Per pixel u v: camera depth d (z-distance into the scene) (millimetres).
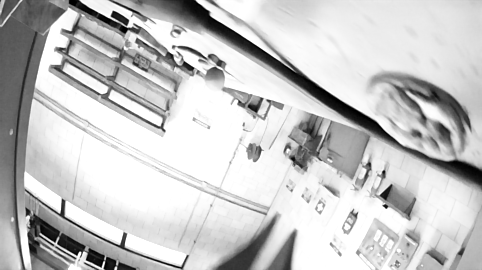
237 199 4387
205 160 3969
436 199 1471
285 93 306
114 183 3502
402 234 1770
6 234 405
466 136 51
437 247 1229
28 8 241
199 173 3989
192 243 4311
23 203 557
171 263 4369
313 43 113
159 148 3647
